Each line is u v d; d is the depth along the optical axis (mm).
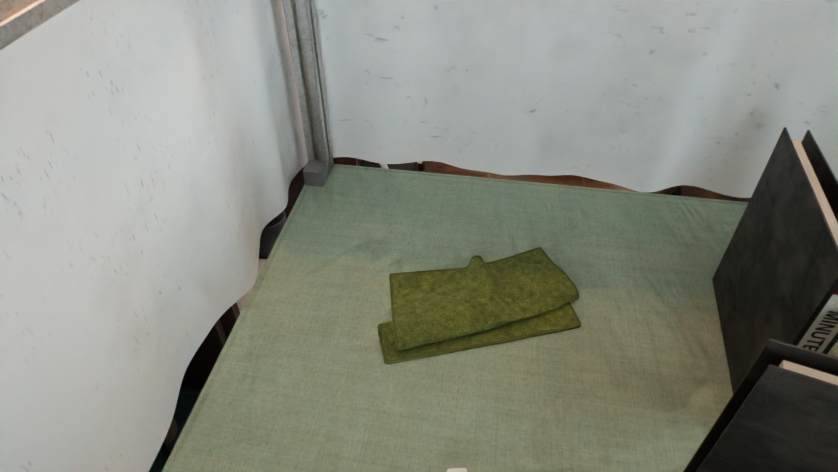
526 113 1073
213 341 1048
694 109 1008
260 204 1031
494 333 869
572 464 718
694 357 834
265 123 975
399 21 1001
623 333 869
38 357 520
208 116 762
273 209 1070
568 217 1070
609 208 1087
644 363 828
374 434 754
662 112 1013
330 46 1059
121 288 642
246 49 881
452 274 961
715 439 607
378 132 1157
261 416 775
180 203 755
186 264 793
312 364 837
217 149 795
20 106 475
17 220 482
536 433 751
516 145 1121
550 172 1161
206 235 821
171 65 678
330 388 807
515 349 851
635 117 1042
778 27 906
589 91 1038
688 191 1781
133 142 647
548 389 800
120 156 628
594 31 961
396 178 1167
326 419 771
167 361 767
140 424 692
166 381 759
